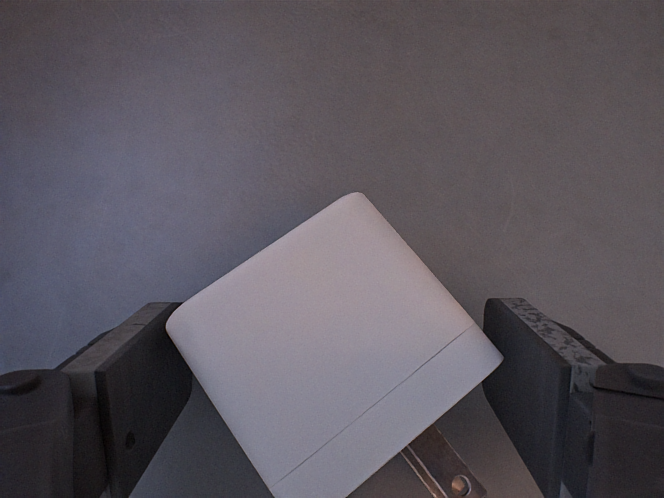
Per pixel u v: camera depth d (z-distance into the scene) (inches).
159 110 5.35
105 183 5.02
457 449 4.32
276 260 3.54
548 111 5.63
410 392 3.25
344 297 3.46
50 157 5.09
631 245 5.10
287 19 5.89
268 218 4.98
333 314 3.41
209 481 4.13
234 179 5.11
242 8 5.91
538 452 3.00
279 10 5.93
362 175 5.21
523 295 4.85
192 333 3.35
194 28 5.77
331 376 3.27
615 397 2.24
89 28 5.69
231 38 5.75
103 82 5.44
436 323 3.42
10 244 4.74
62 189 4.97
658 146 5.55
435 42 5.89
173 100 5.41
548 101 5.68
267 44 5.74
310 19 5.91
